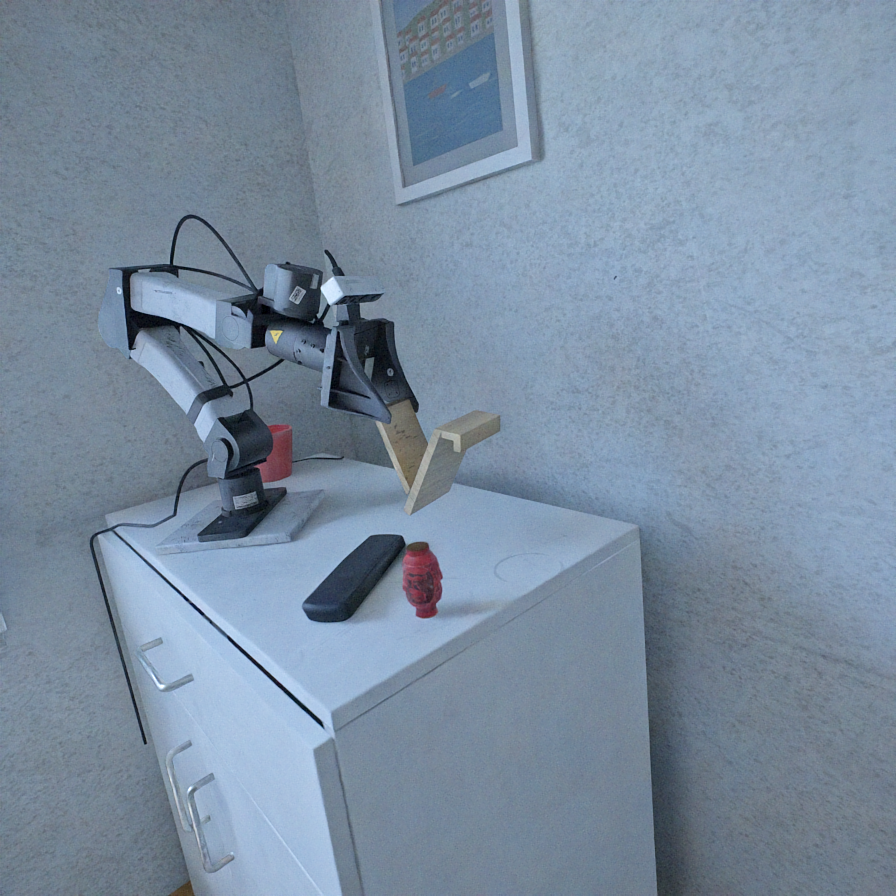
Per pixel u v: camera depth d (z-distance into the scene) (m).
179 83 1.145
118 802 1.193
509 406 1.050
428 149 1.028
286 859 0.583
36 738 1.087
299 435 1.387
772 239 0.672
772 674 0.798
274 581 0.694
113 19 1.063
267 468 1.111
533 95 0.857
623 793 0.769
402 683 0.499
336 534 0.820
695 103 0.699
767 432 0.728
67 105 1.029
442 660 0.528
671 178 0.741
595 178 0.819
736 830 0.902
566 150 0.842
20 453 1.031
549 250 0.906
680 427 0.814
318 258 1.377
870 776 0.734
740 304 0.716
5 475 1.020
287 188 1.310
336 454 1.458
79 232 1.059
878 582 0.675
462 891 0.574
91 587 1.124
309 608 0.582
